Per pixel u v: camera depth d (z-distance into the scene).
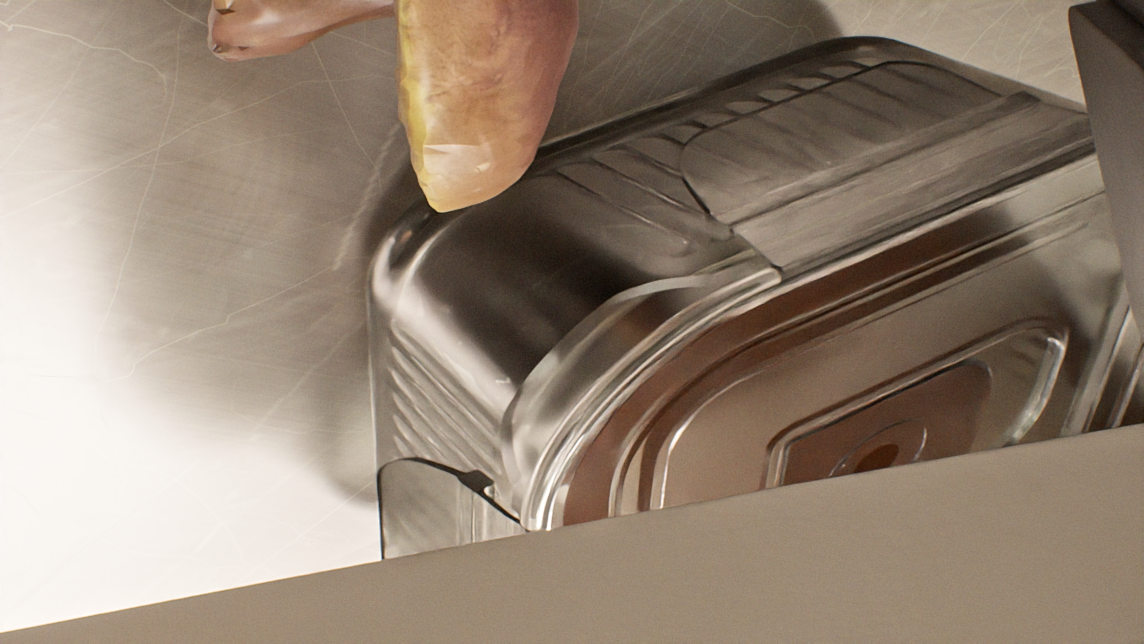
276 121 0.259
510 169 0.221
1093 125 0.132
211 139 0.254
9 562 0.288
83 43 0.232
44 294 0.256
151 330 0.272
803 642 0.058
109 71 0.237
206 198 0.261
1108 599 0.058
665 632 0.061
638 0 0.283
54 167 0.243
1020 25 0.345
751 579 0.063
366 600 0.068
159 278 0.266
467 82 0.206
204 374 0.285
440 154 0.210
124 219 0.255
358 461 0.321
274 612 0.069
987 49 0.344
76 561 0.297
